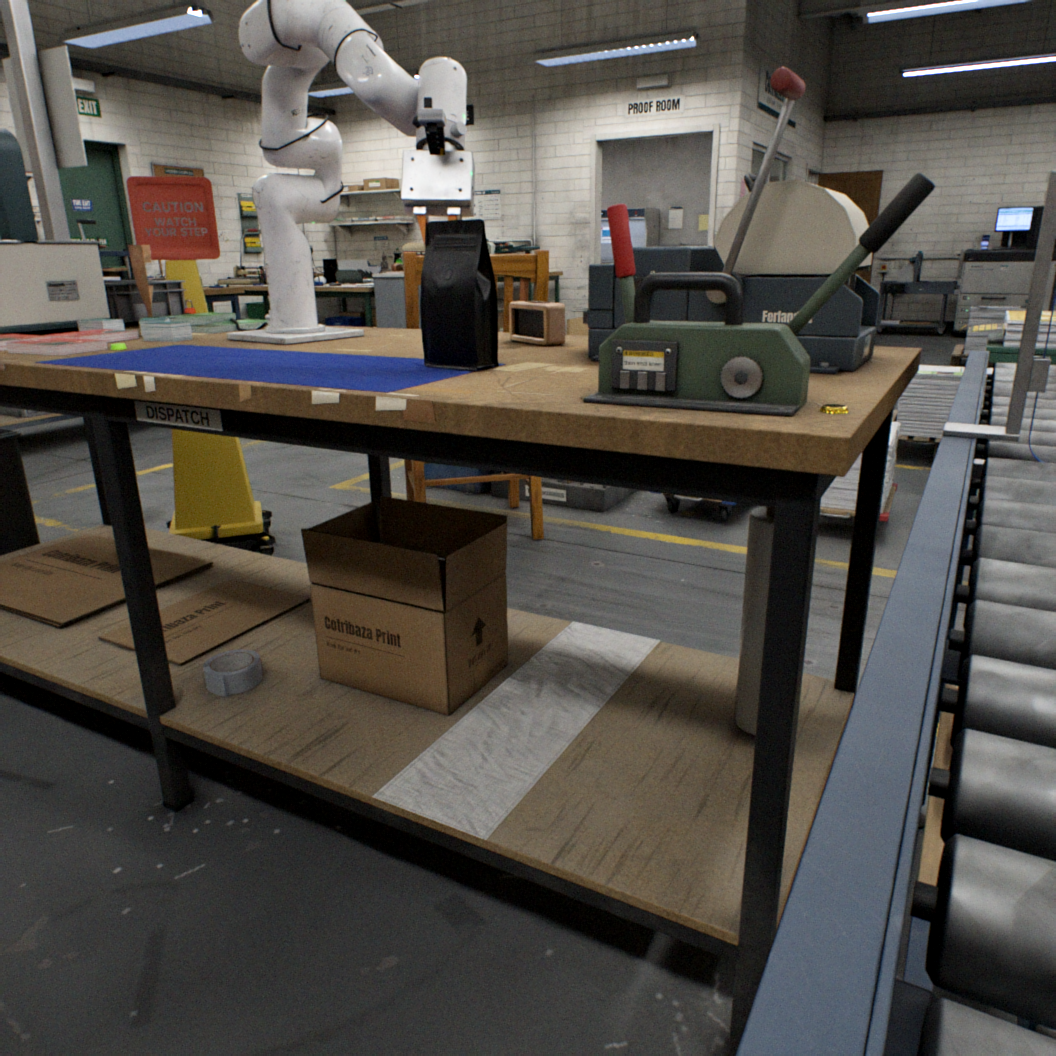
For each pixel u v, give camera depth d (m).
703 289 0.932
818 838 0.256
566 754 1.416
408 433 1.067
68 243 1.913
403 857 1.493
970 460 0.702
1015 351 2.584
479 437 1.014
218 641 1.835
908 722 0.317
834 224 1.132
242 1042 1.146
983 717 0.377
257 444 4.787
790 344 0.889
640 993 1.212
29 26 2.238
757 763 0.951
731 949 1.051
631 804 1.286
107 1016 1.189
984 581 0.504
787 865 1.154
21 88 2.264
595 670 1.696
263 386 1.126
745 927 1.026
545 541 3.111
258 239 9.076
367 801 1.323
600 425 0.892
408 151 1.226
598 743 1.446
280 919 1.358
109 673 1.716
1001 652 0.435
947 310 10.676
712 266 1.326
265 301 8.203
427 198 1.219
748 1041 0.190
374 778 1.359
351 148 9.631
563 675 1.678
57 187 2.365
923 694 0.337
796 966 0.210
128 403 1.333
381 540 1.795
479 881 1.433
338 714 1.550
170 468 4.272
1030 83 9.599
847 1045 0.189
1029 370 0.750
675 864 1.159
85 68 7.075
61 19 6.930
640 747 1.433
